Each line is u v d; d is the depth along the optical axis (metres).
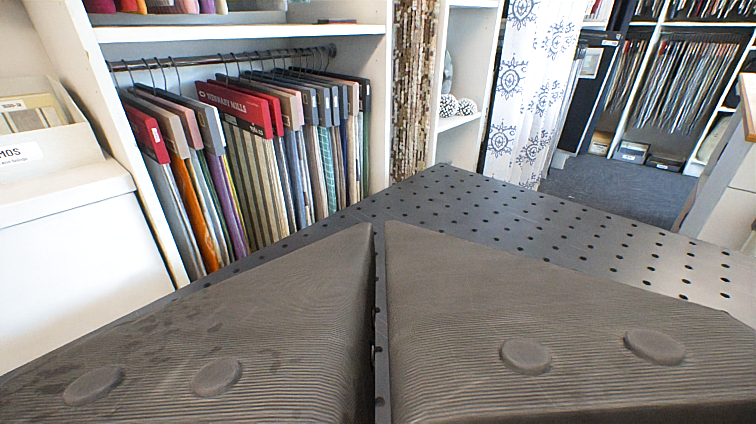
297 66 1.146
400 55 1.130
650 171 2.871
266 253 0.636
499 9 1.216
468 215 0.762
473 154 1.501
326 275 0.056
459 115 1.347
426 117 1.149
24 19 0.690
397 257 0.063
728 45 2.405
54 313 0.556
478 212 0.774
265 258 0.623
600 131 3.347
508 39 1.266
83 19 0.445
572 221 0.741
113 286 0.609
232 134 0.879
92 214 0.547
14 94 0.697
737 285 0.564
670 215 2.223
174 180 0.714
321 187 0.937
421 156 1.245
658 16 2.668
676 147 3.109
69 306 0.569
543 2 1.238
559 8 1.398
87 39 0.454
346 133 0.955
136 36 0.494
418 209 0.786
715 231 0.898
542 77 1.538
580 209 0.788
